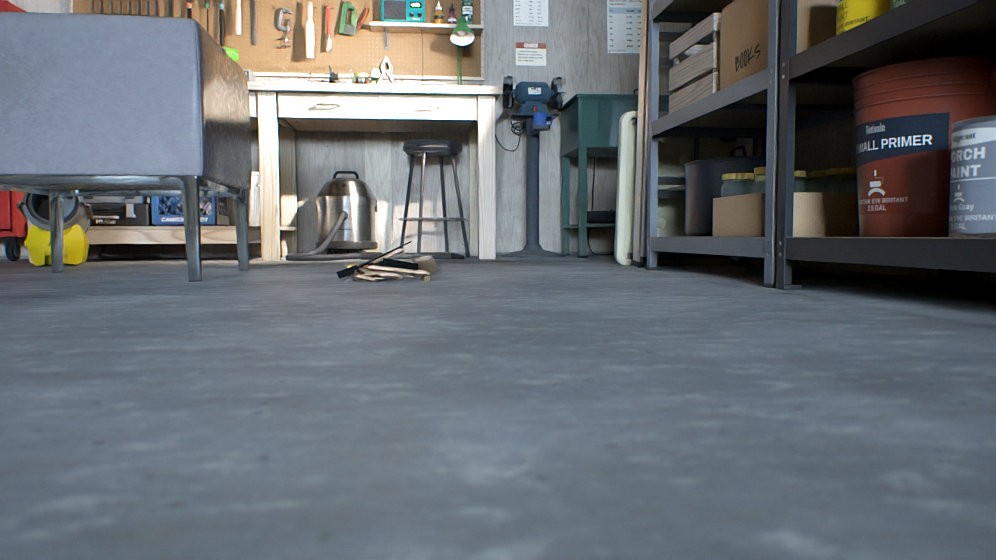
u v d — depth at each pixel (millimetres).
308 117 3781
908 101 1400
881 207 1463
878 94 1448
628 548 300
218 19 4295
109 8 4223
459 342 878
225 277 2281
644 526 323
